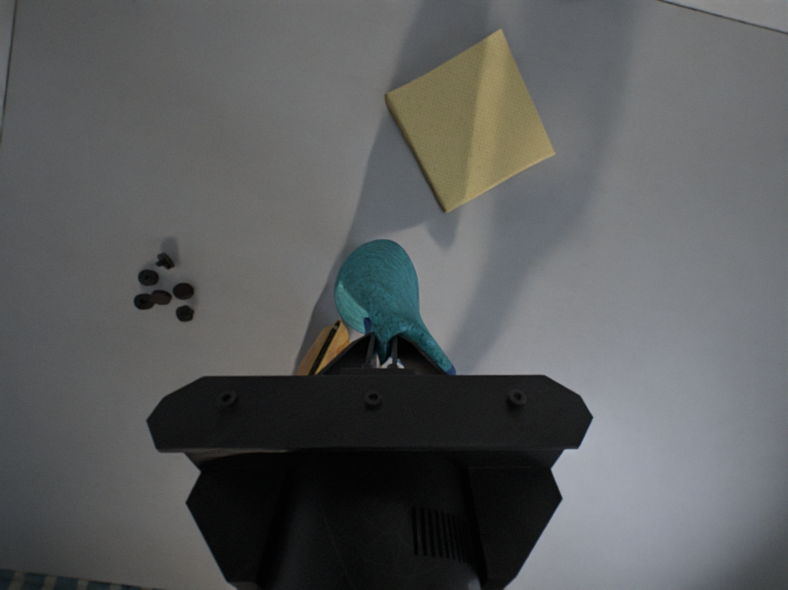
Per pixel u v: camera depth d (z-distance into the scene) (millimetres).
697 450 491
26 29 405
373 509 70
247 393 77
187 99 420
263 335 447
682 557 503
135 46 413
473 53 416
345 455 81
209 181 429
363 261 254
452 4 428
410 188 443
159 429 69
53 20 406
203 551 464
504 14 433
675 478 493
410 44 429
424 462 82
